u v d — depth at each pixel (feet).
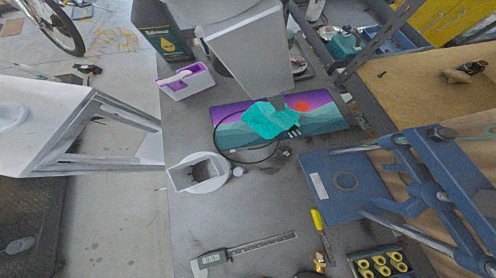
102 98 1.569
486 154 0.605
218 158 1.116
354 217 1.063
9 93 1.449
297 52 1.721
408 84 1.342
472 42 4.687
